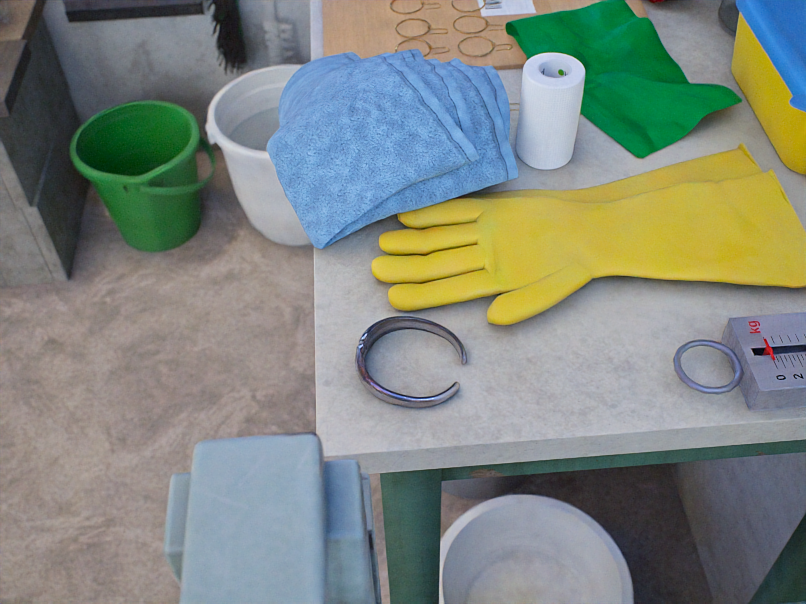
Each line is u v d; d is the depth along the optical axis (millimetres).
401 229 635
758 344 531
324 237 609
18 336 1606
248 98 1707
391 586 729
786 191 654
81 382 1533
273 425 1464
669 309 580
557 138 654
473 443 515
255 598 264
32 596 1277
